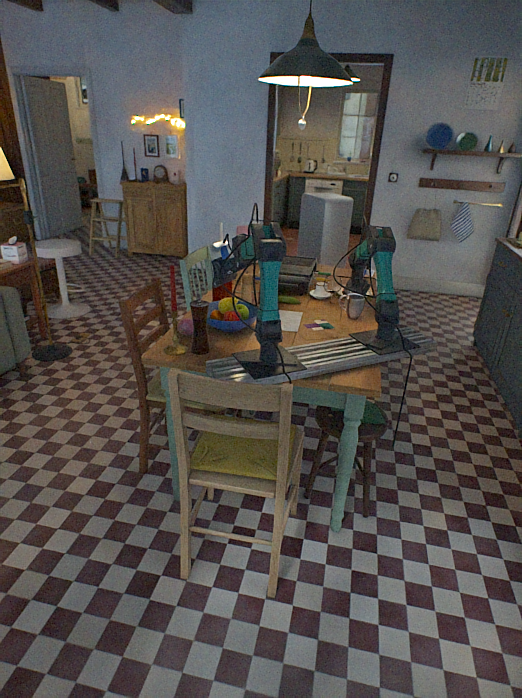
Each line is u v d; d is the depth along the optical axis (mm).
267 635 1506
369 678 1400
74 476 2145
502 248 3209
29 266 3198
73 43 5223
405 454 2398
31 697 1316
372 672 1416
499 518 2018
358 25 4100
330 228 5110
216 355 1681
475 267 4762
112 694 1331
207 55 4456
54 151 6379
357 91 7340
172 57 5067
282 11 4176
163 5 4073
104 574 1685
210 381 1264
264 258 1403
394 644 1497
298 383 1552
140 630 1503
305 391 1655
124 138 5556
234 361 1555
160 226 5549
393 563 1781
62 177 6628
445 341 3766
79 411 2631
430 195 4563
